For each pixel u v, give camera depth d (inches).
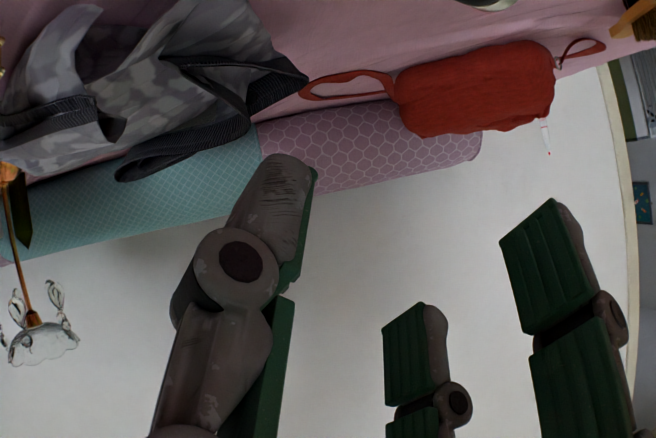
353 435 35.81
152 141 14.63
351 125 26.77
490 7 8.75
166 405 2.07
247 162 25.87
